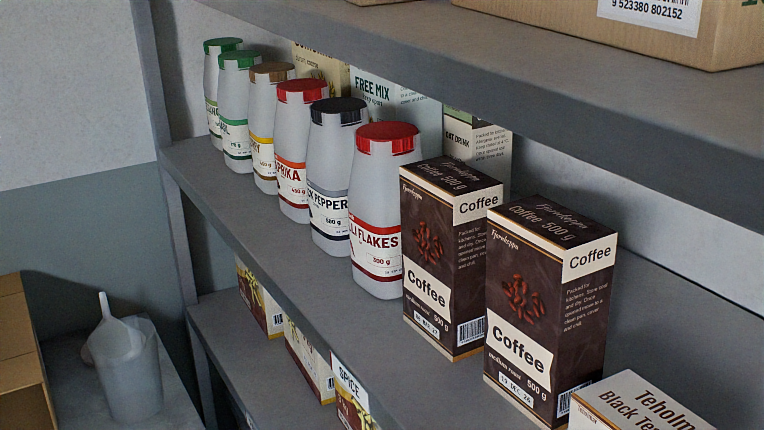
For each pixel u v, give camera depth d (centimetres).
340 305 89.1
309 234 107.2
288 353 142.6
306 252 102.1
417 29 56.1
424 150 121.3
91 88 142.0
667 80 40.3
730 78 40.2
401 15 62.0
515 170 120.4
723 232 87.4
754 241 83.9
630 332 81.7
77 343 152.0
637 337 80.8
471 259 73.8
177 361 172.1
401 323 85.0
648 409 58.8
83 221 150.2
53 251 149.4
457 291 74.4
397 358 78.9
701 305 86.2
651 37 44.6
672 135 33.5
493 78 44.3
